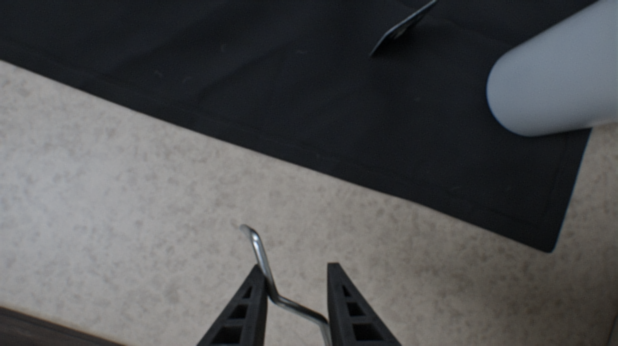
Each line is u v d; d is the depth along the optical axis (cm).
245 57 25.2
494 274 26.2
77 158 24.5
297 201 25.4
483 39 26.2
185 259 24.9
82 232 24.5
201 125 25.0
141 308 24.7
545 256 26.4
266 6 25.3
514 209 26.2
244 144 25.1
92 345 107.3
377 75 25.7
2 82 24.3
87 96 24.6
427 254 25.9
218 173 25.1
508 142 26.3
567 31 19.0
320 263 25.4
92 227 24.5
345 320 11.0
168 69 24.9
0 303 24.2
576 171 26.5
